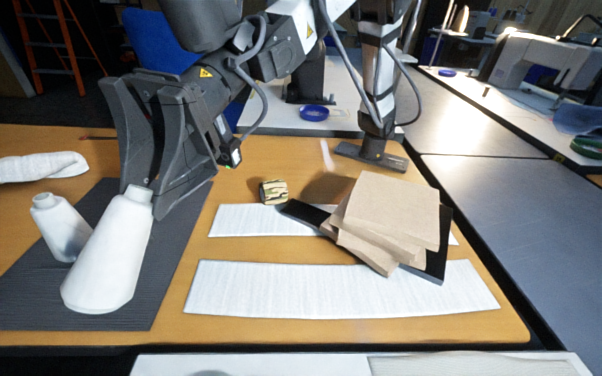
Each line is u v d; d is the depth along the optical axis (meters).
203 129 0.248
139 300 0.358
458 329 0.356
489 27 4.195
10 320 0.328
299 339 0.334
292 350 0.334
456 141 0.839
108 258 0.222
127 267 0.232
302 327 0.346
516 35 1.244
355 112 0.938
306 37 0.341
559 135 0.879
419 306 0.377
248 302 0.367
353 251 0.425
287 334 0.338
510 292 0.430
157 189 0.241
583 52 0.957
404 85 1.345
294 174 0.633
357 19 0.467
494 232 0.513
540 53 1.126
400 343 0.337
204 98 0.267
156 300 0.360
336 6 0.361
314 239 0.471
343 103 1.007
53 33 3.085
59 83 3.185
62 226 0.363
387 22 0.436
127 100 0.238
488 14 3.024
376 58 0.495
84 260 0.220
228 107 1.696
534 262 0.458
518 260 0.460
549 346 0.364
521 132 0.906
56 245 0.371
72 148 0.668
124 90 0.233
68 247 0.378
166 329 0.334
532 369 0.303
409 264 0.395
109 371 0.905
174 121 0.224
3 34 2.518
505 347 0.346
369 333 0.345
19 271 0.382
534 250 0.481
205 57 0.291
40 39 2.928
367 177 0.475
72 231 0.374
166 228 0.466
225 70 0.292
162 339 0.325
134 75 0.231
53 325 0.326
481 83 1.394
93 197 0.519
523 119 0.984
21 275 0.377
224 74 0.290
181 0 0.238
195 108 0.230
